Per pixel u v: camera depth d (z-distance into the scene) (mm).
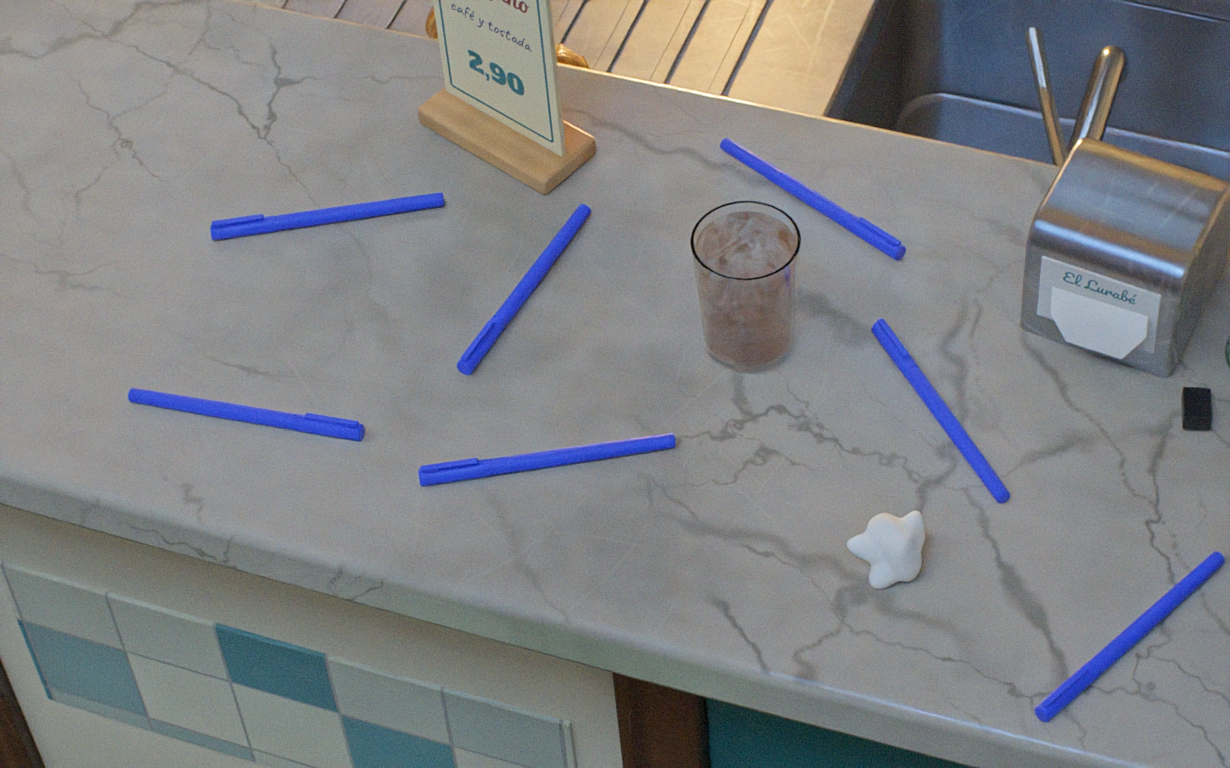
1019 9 2090
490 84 1635
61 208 1653
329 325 1571
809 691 1383
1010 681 1372
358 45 1735
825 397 1508
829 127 1654
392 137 1674
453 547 1455
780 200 1614
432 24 1957
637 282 1577
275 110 1699
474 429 1510
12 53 1756
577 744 1850
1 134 1703
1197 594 1400
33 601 1977
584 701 1804
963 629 1396
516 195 1632
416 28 2016
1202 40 2045
